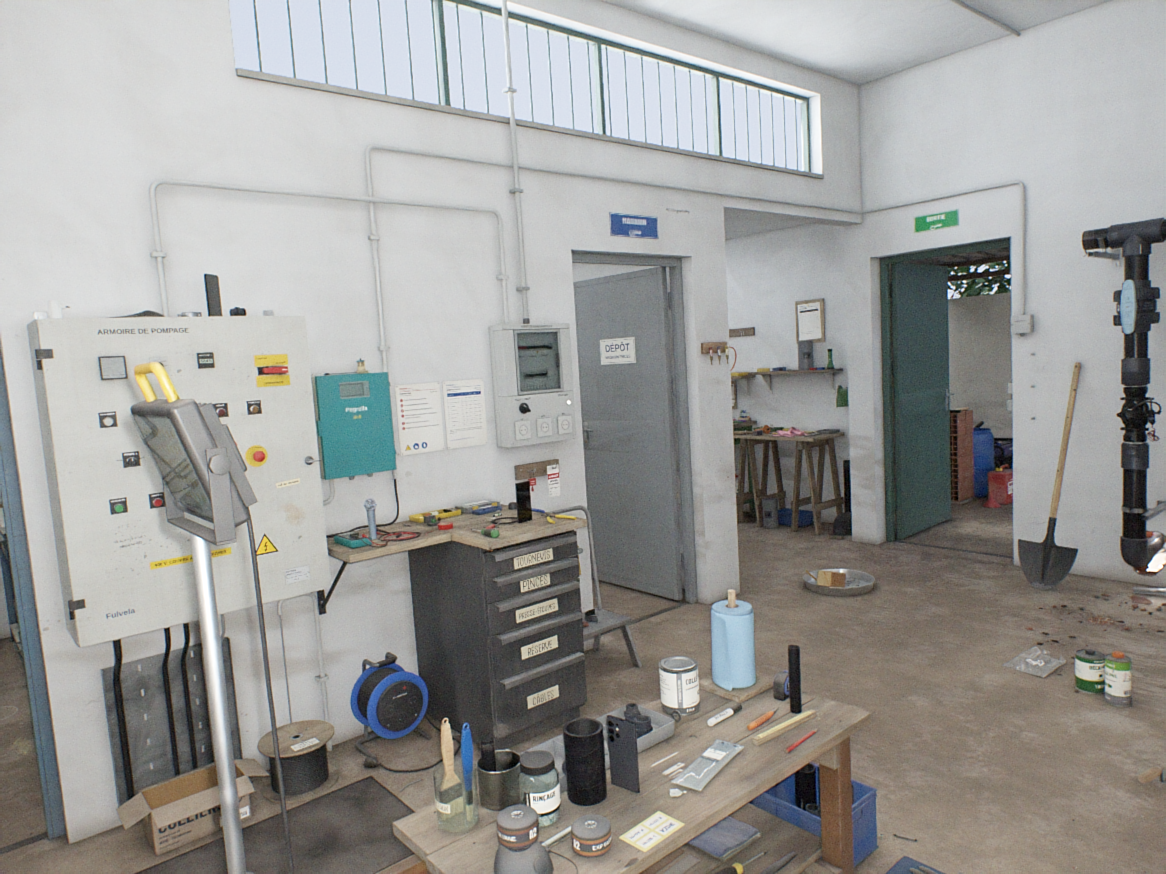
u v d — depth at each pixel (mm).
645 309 4694
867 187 5572
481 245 3572
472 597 3011
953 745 2896
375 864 2403
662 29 4265
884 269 5679
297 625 3089
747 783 1782
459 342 3516
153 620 2520
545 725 3200
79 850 2580
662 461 4728
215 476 961
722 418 4709
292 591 2807
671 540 4743
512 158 3664
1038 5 4365
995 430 8059
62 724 2594
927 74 5169
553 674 3156
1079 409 4711
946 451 6371
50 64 2507
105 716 2673
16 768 3174
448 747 1695
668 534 4758
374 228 3208
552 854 1569
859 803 2248
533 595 3040
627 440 4941
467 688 3119
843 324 6327
